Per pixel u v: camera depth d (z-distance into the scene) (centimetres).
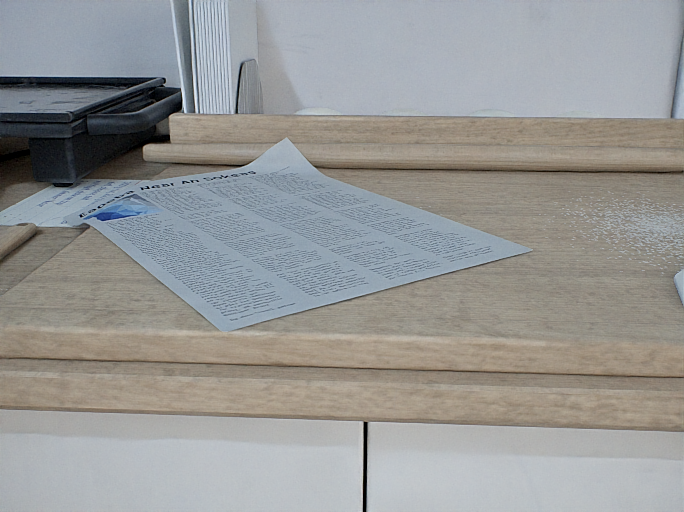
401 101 91.6
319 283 40.6
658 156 65.0
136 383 34.6
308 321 36.2
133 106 78.5
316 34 89.6
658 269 43.1
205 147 67.4
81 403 35.0
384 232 49.1
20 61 92.8
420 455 37.2
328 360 35.2
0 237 51.4
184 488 38.5
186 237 48.2
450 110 91.6
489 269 43.0
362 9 88.3
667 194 59.1
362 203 55.9
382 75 90.7
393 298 38.9
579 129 66.8
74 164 66.5
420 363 35.0
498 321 36.2
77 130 64.5
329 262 43.8
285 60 90.8
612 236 48.7
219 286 40.2
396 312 37.2
